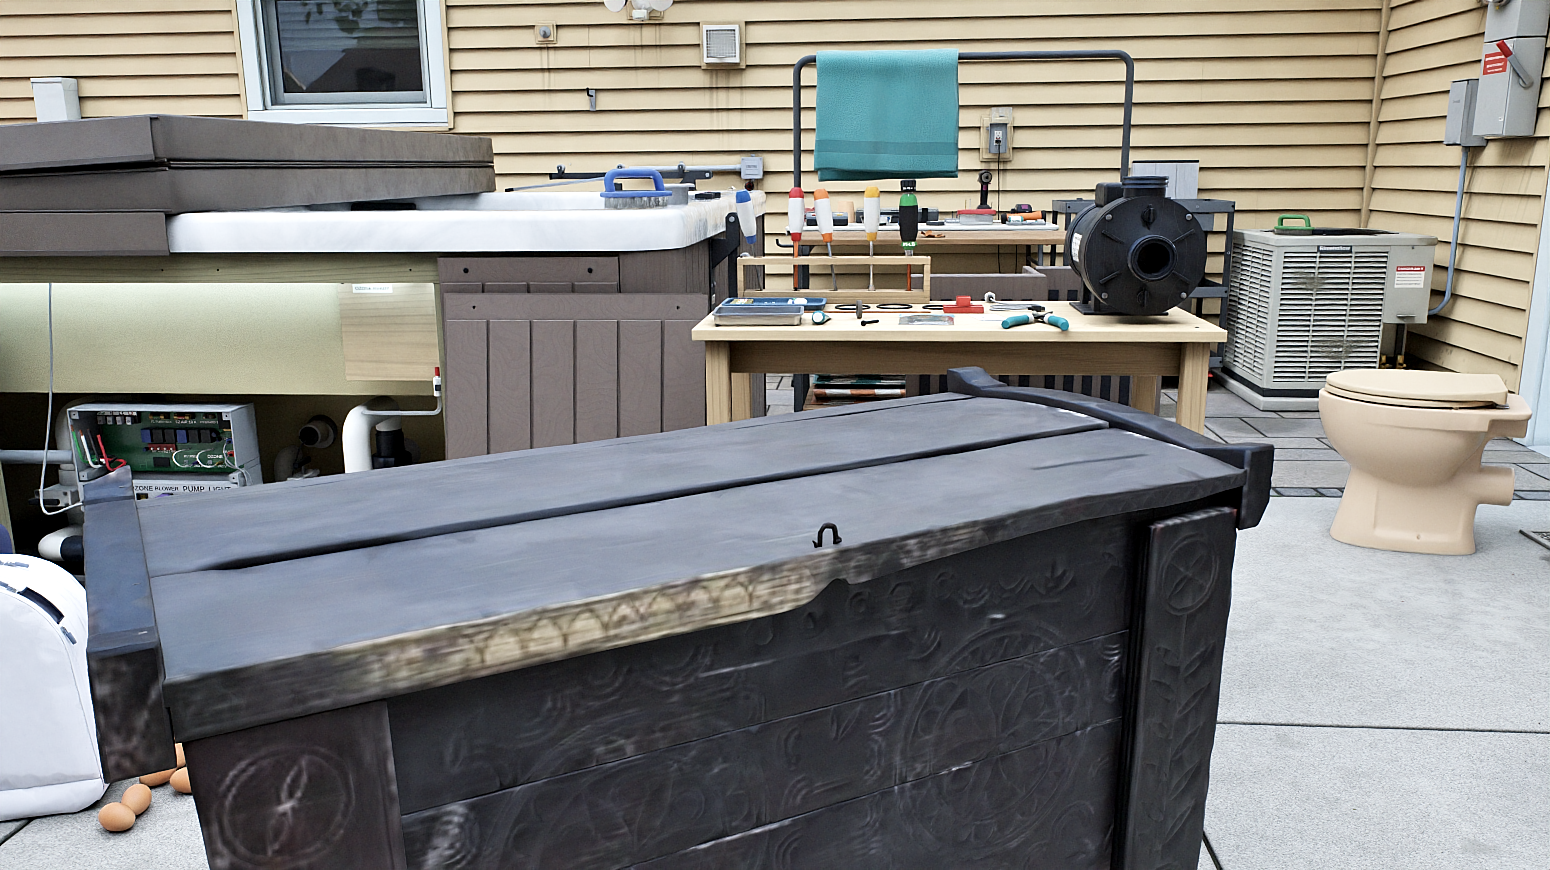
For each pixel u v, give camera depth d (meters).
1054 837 1.346
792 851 1.154
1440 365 4.897
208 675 0.822
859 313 2.085
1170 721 1.378
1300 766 2.007
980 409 1.605
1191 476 1.322
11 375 2.779
